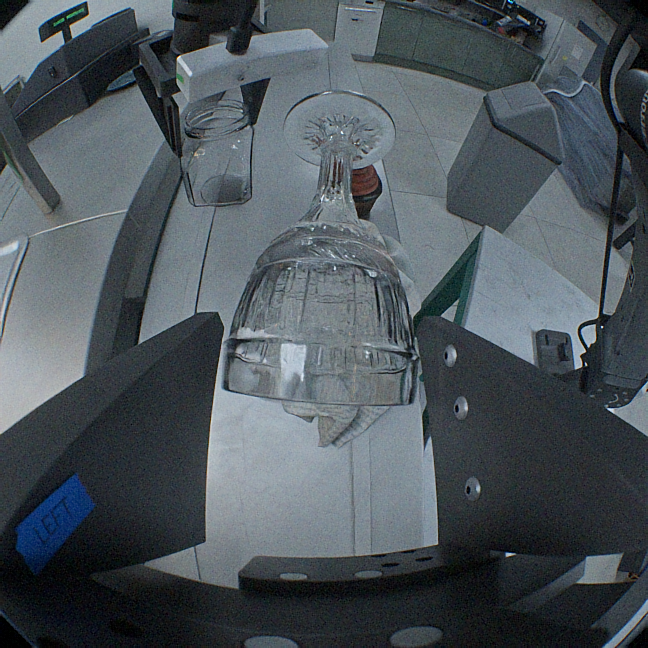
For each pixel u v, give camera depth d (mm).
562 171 1819
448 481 69
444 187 1512
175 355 61
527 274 368
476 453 57
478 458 56
